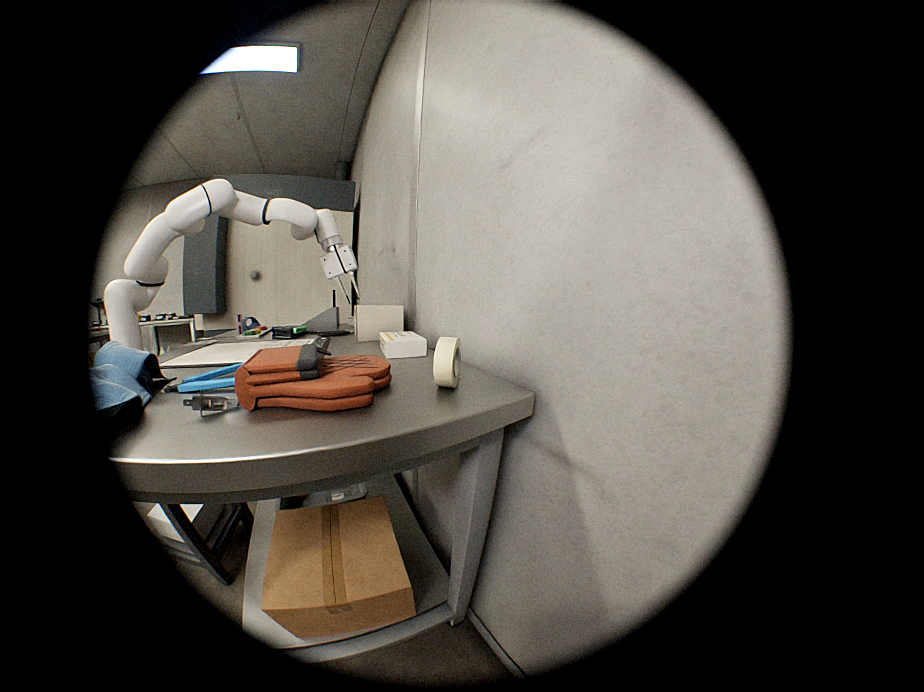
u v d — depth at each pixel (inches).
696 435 3.86
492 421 7.57
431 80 16.18
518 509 10.33
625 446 5.86
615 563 5.10
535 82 6.94
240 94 38.35
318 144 80.91
